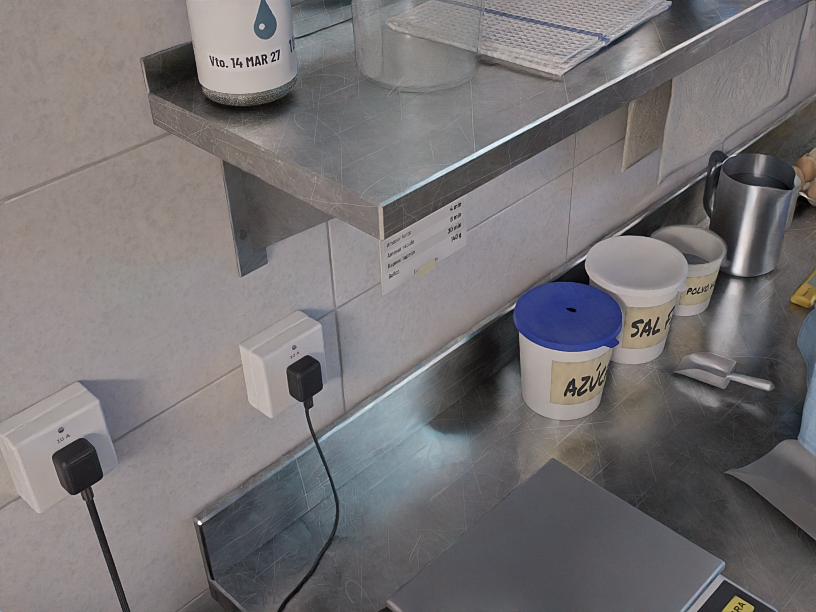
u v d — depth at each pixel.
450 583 1.003
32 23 0.715
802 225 1.690
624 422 1.302
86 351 0.871
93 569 0.988
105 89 0.780
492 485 1.216
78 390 0.863
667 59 0.844
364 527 1.167
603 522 1.062
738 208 1.502
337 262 1.072
